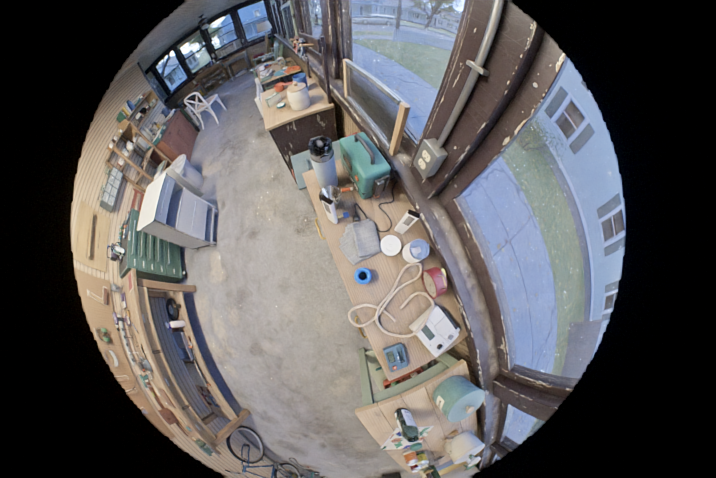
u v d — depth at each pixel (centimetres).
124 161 61.0
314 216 158.4
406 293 58.3
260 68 154.0
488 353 40.4
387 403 43.5
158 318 88.9
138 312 45.3
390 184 71.7
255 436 69.4
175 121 144.8
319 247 149.6
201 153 199.9
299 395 105.6
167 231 91.2
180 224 100.3
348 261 62.6
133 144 70.1
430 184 55.2
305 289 138.9
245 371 111.3
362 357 103.2
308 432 85.9
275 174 174.8
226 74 278.4
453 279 51.4
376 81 48.6
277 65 162.7
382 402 45.2
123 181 68.8
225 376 106.1
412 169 62.3
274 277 142.2
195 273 142.6
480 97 21.2
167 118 133.1
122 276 52.0
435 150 40.3
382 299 58.0
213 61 216.3
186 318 104.6
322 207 69.2
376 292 58.9
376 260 62.4
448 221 57.7
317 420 94.0
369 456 65.9
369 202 69.3
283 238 152.9
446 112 32.9
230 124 215.4
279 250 149.6
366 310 57.0
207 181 179.6
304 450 70.3
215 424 52.5
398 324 54.9
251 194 168.6
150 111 95.9
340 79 90.0
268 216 159.9
